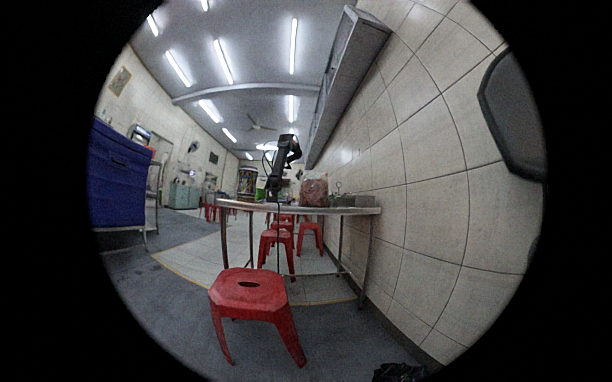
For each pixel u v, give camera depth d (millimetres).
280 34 1301
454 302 116
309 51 1710
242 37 1187
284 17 974
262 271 443
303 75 2314
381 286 522
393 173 621
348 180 1243
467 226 199
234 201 550
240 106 3181
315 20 1068
